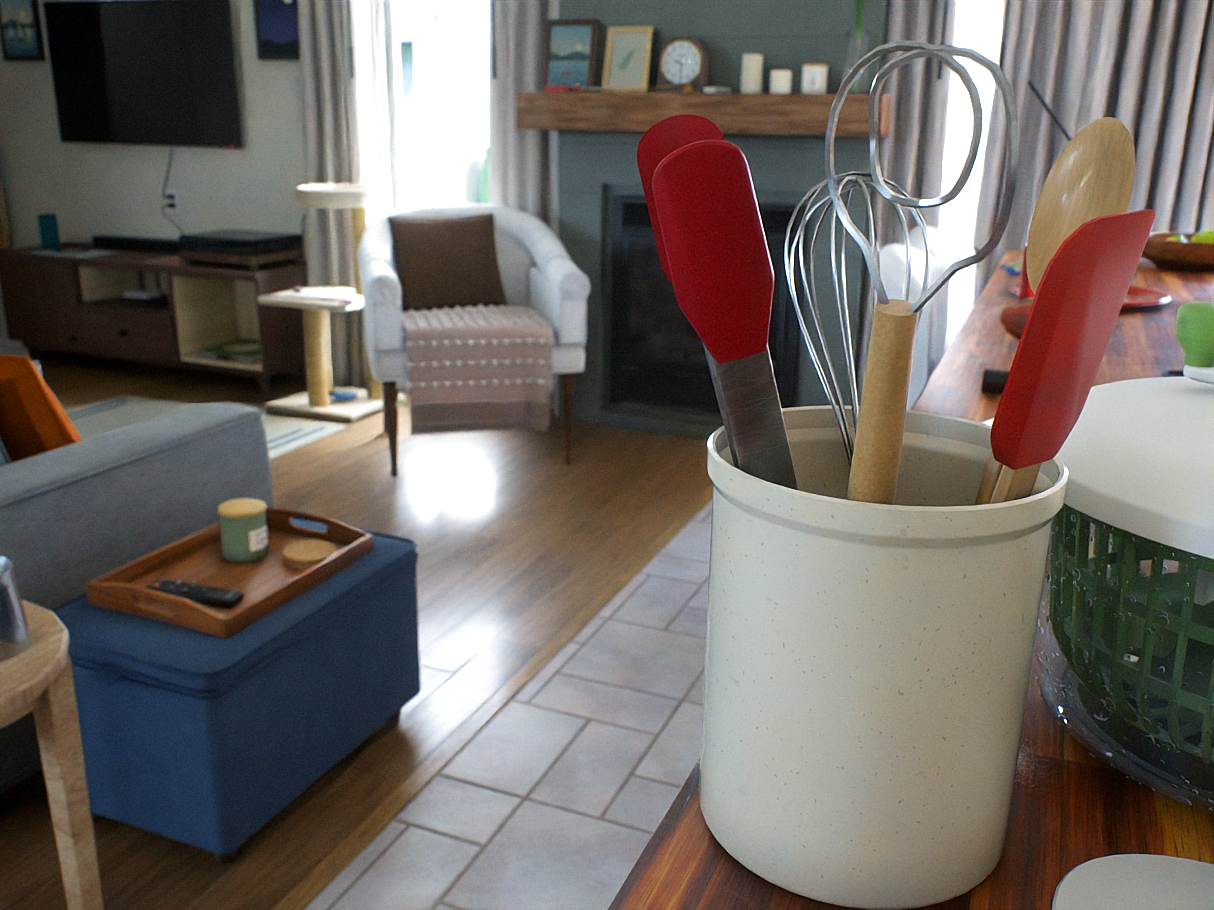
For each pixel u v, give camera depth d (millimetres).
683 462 4019
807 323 4020
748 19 3809
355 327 4872
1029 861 455
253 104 4935
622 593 2898
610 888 1786
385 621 2117
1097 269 349
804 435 497
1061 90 3605
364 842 1888
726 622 429
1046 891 437
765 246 368
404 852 1864
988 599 387
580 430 4408
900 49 309
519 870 1825
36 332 5249
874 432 359
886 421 356
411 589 2193
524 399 3793
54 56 5222
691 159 348
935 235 2864
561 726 2259
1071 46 3491
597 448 4171
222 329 5190
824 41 3732
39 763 1949
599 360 4395
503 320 3796
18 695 1290
